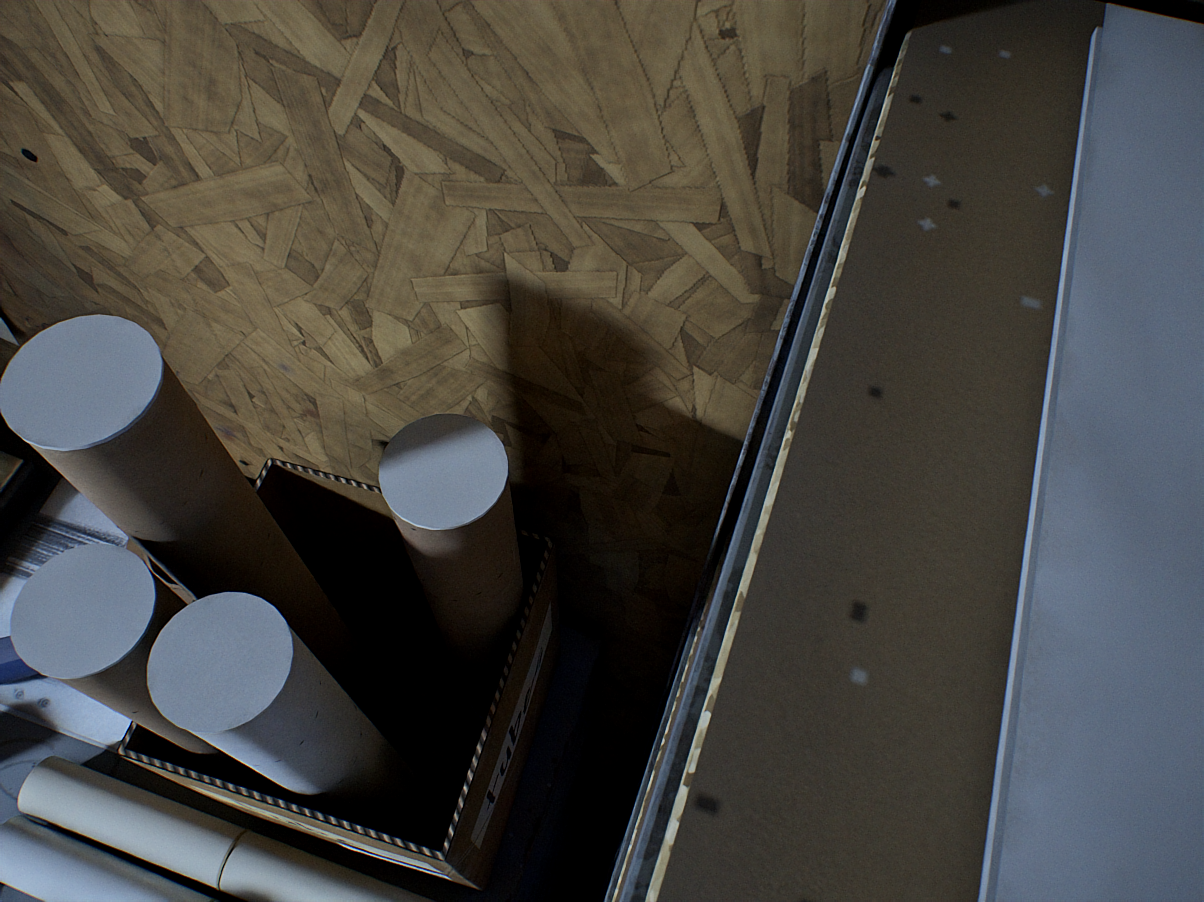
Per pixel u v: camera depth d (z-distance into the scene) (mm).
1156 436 159
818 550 154
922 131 198
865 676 144
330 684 442
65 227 521
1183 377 164
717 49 284
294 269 476
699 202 340
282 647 378
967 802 136
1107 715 137
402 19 315
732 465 493
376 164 384
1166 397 162
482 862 627
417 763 727
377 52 332
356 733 490
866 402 167
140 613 384
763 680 144
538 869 916
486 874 670
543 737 745
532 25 300
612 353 442
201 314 555
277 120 382
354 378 558
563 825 1093
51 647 377
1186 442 158
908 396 168
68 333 350
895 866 132
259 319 535
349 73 345
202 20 348
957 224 186
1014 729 139
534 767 734
